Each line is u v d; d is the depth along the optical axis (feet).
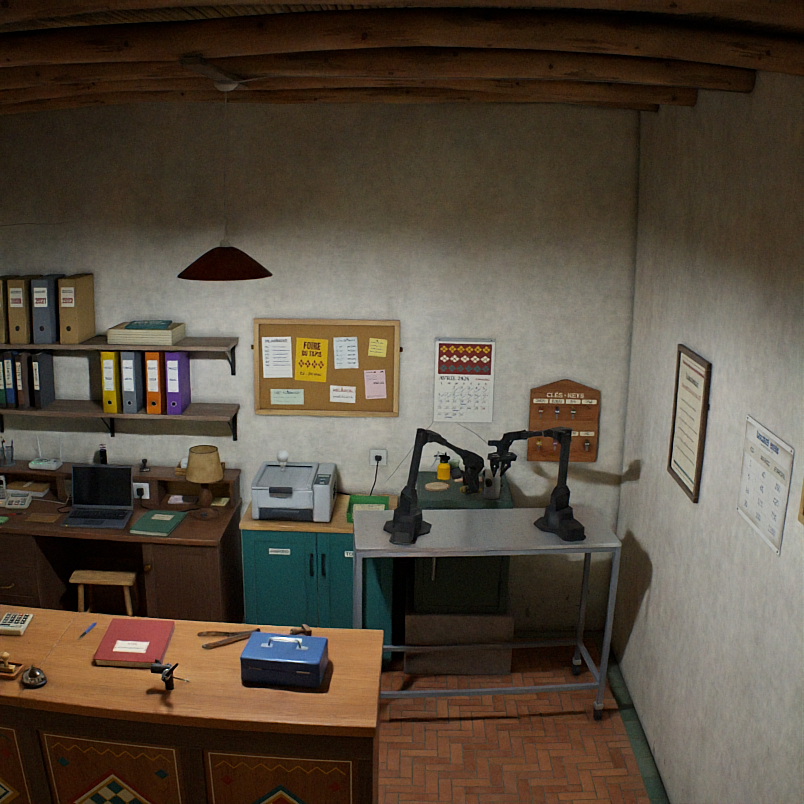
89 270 15.512
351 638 10.224
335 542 14.683
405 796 11.871
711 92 10.770
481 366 15.634
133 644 9.696
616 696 14.367
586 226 15.072
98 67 9.472
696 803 10.341
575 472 16.016
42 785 8.897
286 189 15.110
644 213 14.489
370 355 15.631
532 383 15.693
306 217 15.203
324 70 9.478
